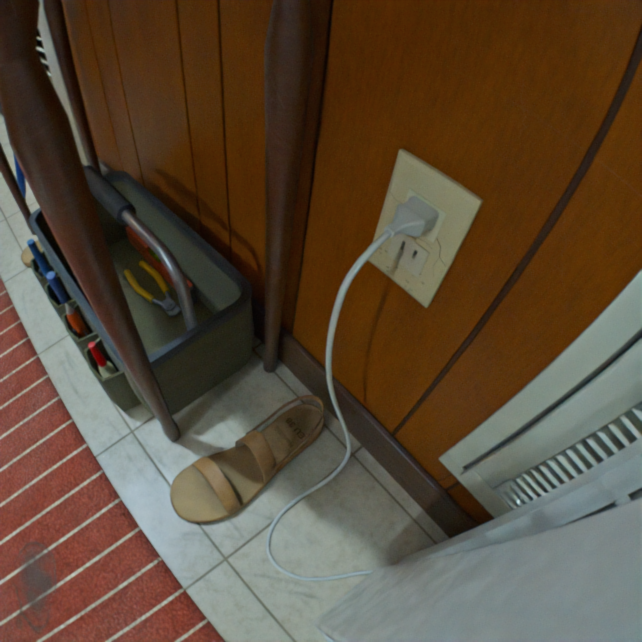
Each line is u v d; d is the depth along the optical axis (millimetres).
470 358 318
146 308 676
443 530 502
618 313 182
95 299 286
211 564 488
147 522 513
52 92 159
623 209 151
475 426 358
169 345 459
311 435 557
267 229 382
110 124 654
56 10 459
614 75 110
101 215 690
